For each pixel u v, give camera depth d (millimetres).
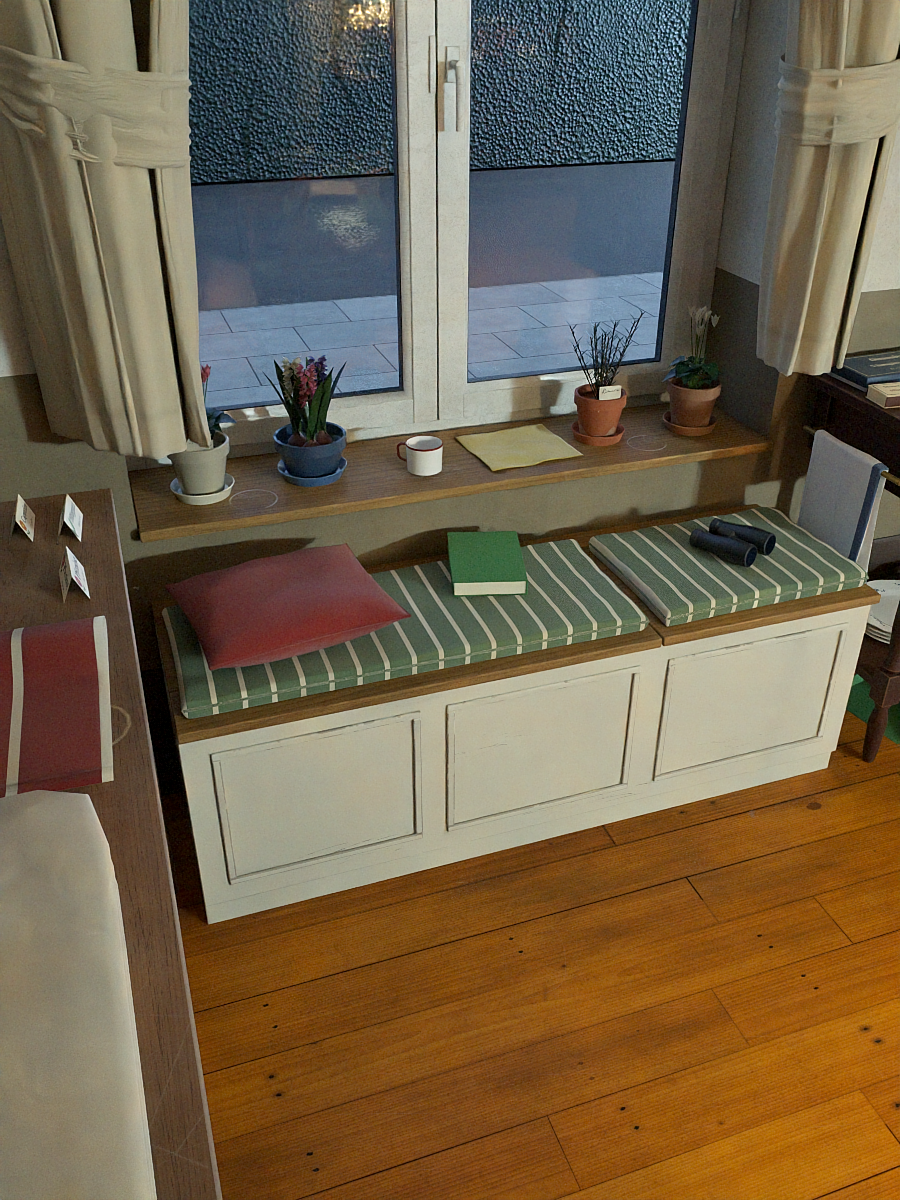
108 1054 698
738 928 1972
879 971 1888
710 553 2162
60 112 1441
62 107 1432
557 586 2040
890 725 2505
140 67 1573
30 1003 728
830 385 2238
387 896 2037
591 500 2301
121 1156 637
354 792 1917
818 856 2135
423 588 2035
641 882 2071
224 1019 1795
